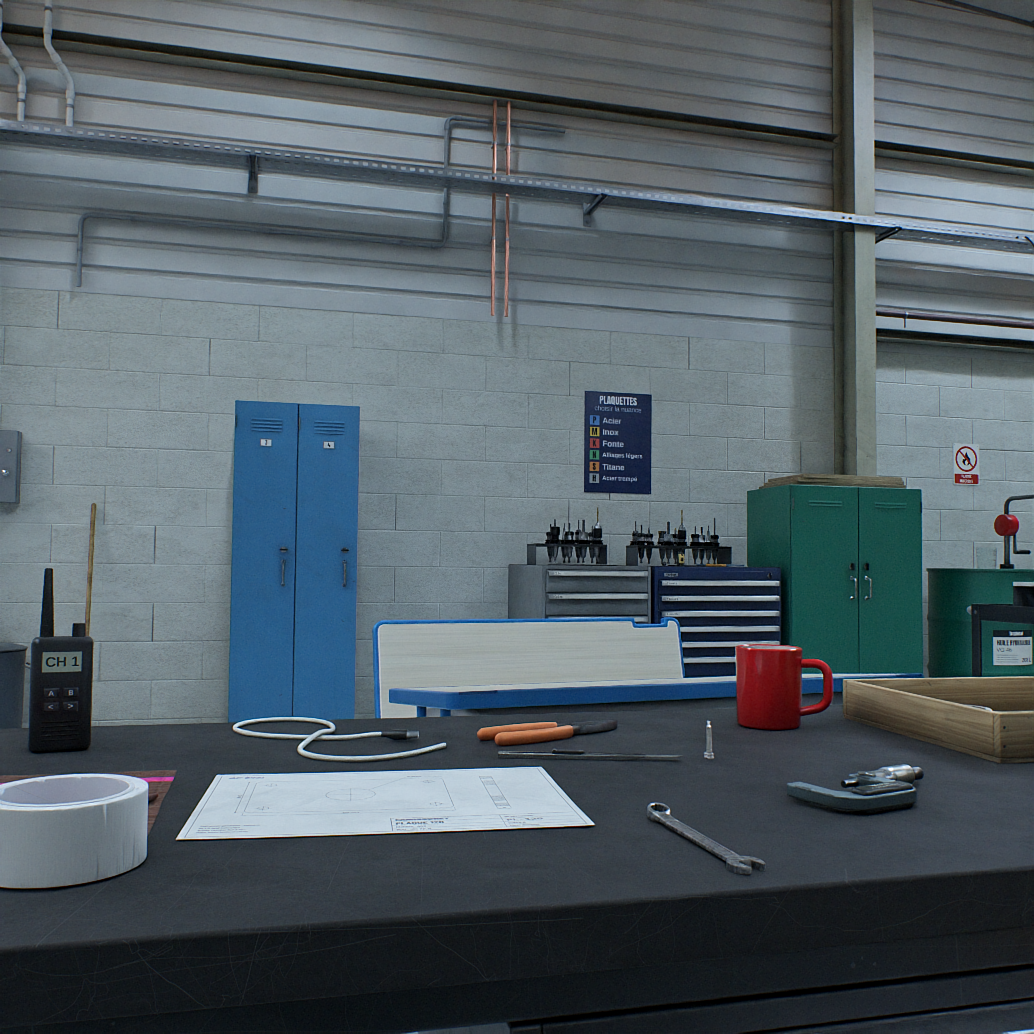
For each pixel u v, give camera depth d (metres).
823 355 6.115
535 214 5.677
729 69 6.032
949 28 6.452
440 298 5.529
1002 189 6.504
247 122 5.288
